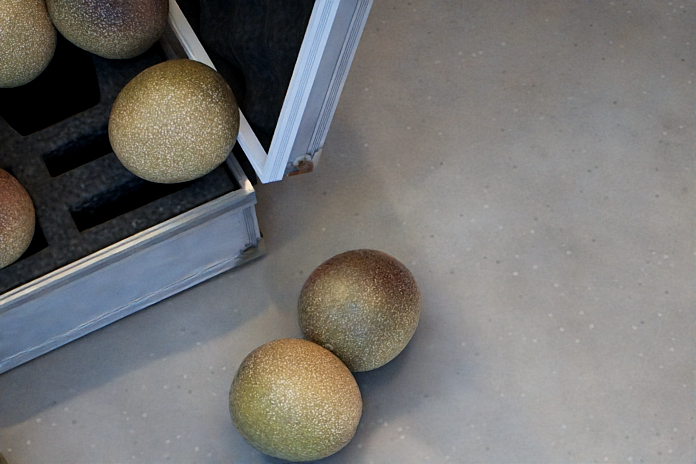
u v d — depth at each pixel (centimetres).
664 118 82.2
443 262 78.7
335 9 65.2
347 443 72.4
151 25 74.3
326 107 70.9
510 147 81.6
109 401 75.8
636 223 79.5
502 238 79.2
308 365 70.3
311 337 72.8
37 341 75.5
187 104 69.5
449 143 81.7
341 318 71.6
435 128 82.2
